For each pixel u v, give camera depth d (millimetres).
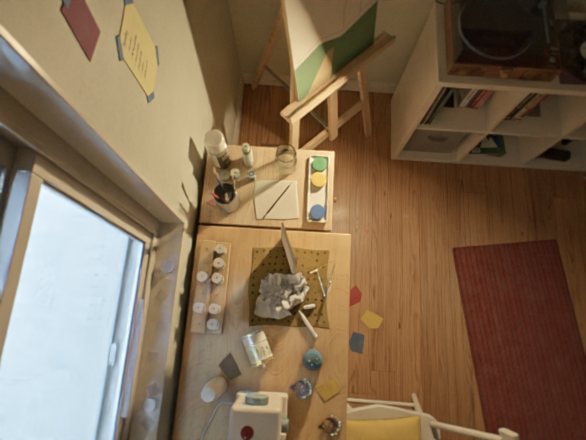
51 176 744
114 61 779
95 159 840
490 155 2364
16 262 664
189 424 1298
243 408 1053
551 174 2385
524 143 2339
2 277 644
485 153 2349
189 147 1355
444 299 2175
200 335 1369
